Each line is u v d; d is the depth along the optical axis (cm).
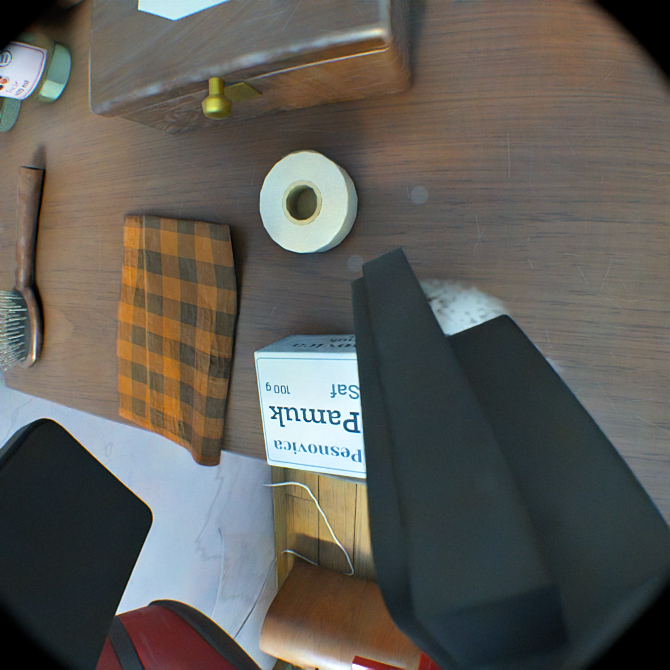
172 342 30.3
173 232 27.8
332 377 20.5
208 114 18.0
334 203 21.6
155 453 73.1
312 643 106.2
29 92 27.7
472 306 21.8
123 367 33.5
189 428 31.3
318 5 14.6
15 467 5.2
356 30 14.4
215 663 21.9
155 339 30.9
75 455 6.3
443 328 22.7
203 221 27.1
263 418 22.8
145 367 32.5
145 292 30.2
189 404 30.9
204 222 27.1
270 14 15.4
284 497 131.8
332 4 14.4
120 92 19.2
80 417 56.8
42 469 5.6
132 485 67.7
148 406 33.3
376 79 18.8
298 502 131.5
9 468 5.1
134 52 18.4
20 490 5.1
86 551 5.7
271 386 22.1
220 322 28.0
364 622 110.5
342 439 21.1
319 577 128.2
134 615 24.3
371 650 102.1
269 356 21.8
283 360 21.5
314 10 14.7
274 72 17.9
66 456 6.1
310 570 131.2
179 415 31.5
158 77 18.1
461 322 22.2
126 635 22.0
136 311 31.5
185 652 22.0
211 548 93.1
